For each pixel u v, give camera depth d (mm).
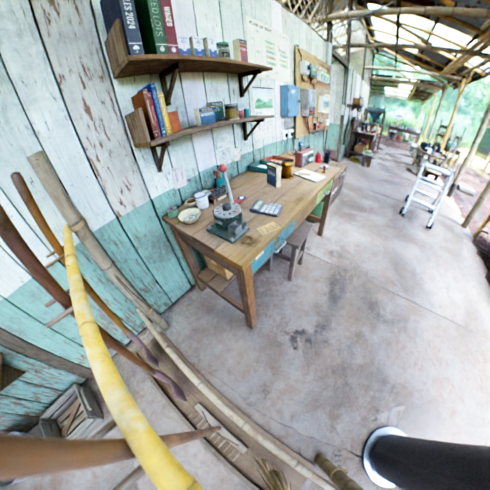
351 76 2661
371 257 1578
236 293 1447
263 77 1101
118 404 157
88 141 541
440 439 451
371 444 547
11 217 395
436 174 2761
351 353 979
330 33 1427
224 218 707
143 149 754
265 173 1337
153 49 430
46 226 373
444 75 2213
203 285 1462
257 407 815
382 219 2024
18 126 317
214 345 1131
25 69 252
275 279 1519
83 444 81
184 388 896
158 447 129
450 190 2358
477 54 991
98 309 839
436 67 2739
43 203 484
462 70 2043
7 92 245
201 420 737
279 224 837
